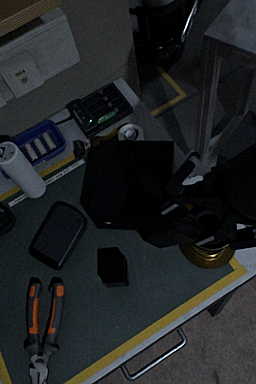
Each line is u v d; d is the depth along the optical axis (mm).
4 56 647
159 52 1935
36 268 731
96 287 697
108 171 702
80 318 677
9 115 831
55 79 819
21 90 684
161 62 1998
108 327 663
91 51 812
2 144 676
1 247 762
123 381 1384
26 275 728
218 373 1350
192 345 1401
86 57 817
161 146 708
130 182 684
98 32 782
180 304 662
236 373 1342
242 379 1331
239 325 1406
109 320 668
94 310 680
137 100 874
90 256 725
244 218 415
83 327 670
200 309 654
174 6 1723
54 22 647
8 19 428
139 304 672
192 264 689
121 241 728
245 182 355
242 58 889
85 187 794
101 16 756
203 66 991
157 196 664
